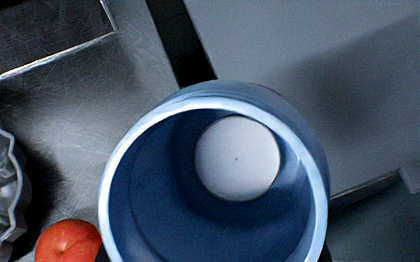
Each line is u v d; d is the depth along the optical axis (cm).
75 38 72.8
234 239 32.0
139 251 21.6
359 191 106.7
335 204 119.1
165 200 31.6
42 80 71.9
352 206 147.0
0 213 65.7
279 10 63.5
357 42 61.4
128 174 21.9
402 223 144.5
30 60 72.3
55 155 68.3
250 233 33.0
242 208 35.9
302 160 18.5
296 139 18.5
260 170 33.4
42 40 73.1
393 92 59.4
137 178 27.2
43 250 57.4
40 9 74.7
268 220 34.7
